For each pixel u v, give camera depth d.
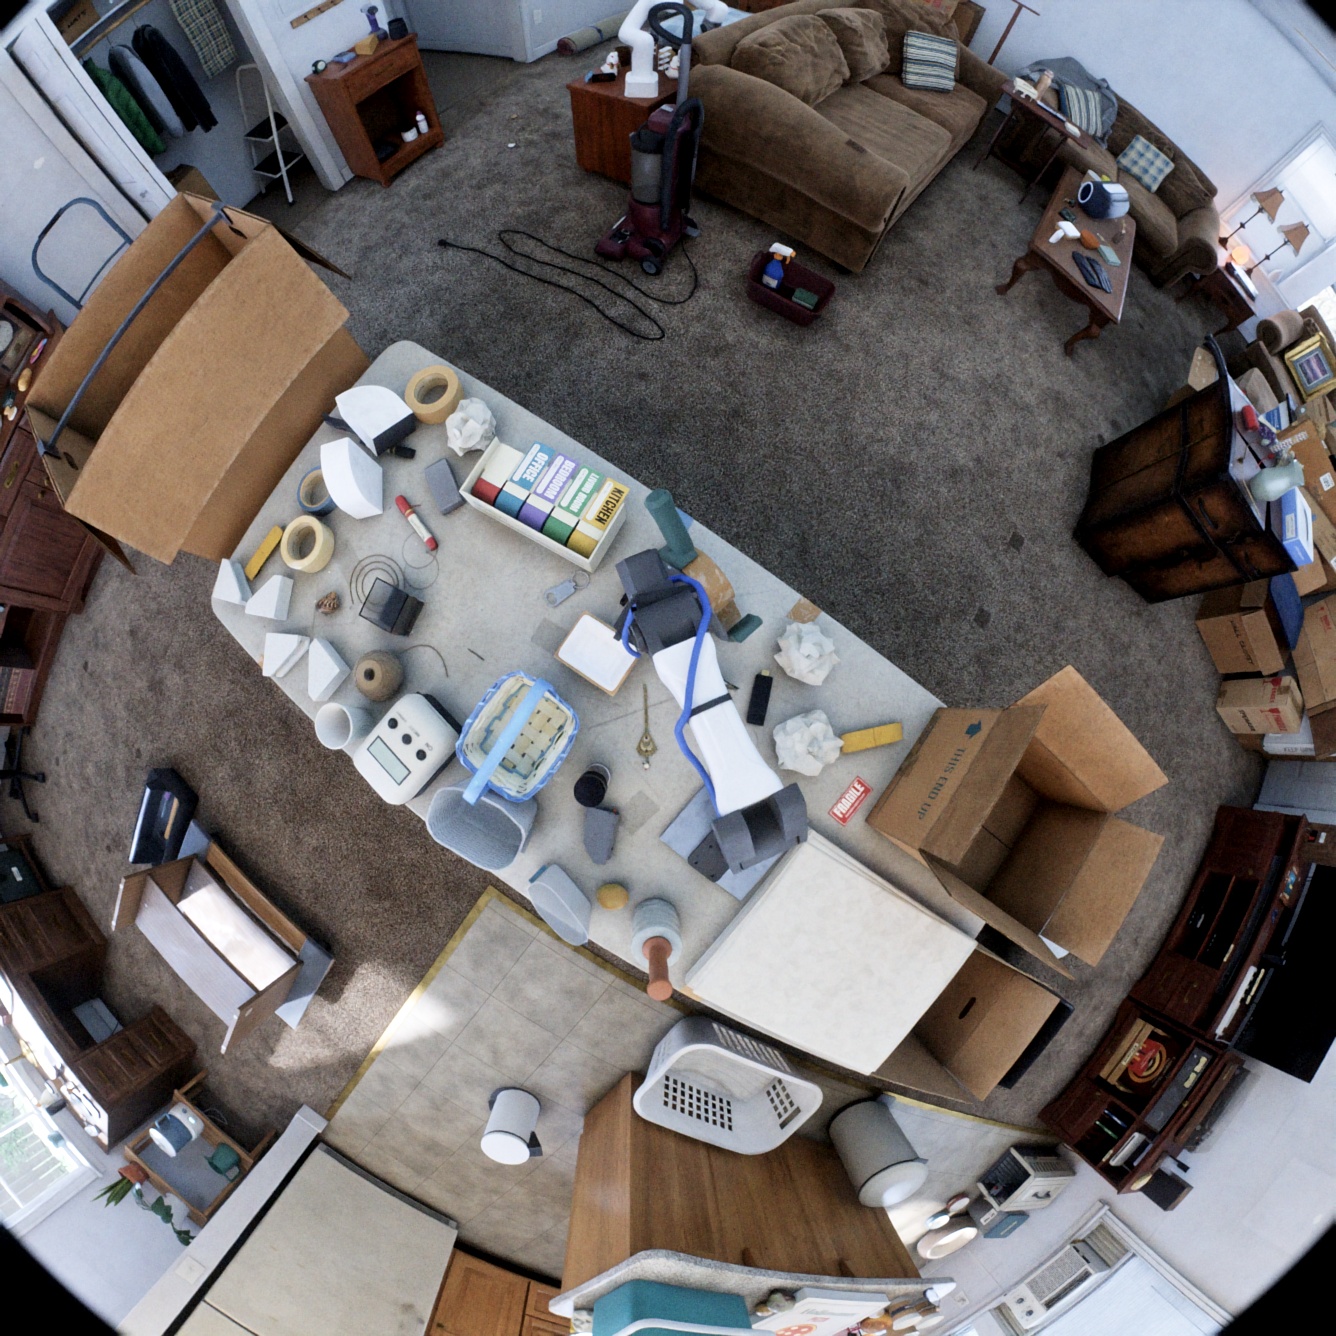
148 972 1.388
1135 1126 0.999
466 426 0.906
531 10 1.707
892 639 1.740
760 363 1.844
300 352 0.773
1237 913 1.350
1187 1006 1.225
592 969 1.558
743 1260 0.743
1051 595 1.800
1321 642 1.317
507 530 0.966
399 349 1.002
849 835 0.930
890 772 0.948
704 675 0.543
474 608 0.946
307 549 0.941
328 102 1.318
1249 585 1.527
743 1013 0.845
